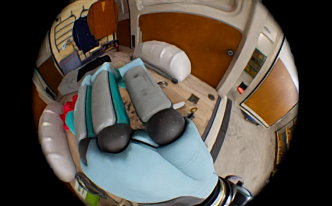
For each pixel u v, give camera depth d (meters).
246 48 0.275
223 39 0.382
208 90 0.631
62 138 0.177
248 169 0.450
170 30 0.605
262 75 0.281
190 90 0.609
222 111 0.552
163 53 0.618
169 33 0.633
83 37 0.670
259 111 0.415
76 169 0.140
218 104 0.570
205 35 0.455
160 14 0.529
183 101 0.538
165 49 0.609
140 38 0.902
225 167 0.619
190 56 0.655
